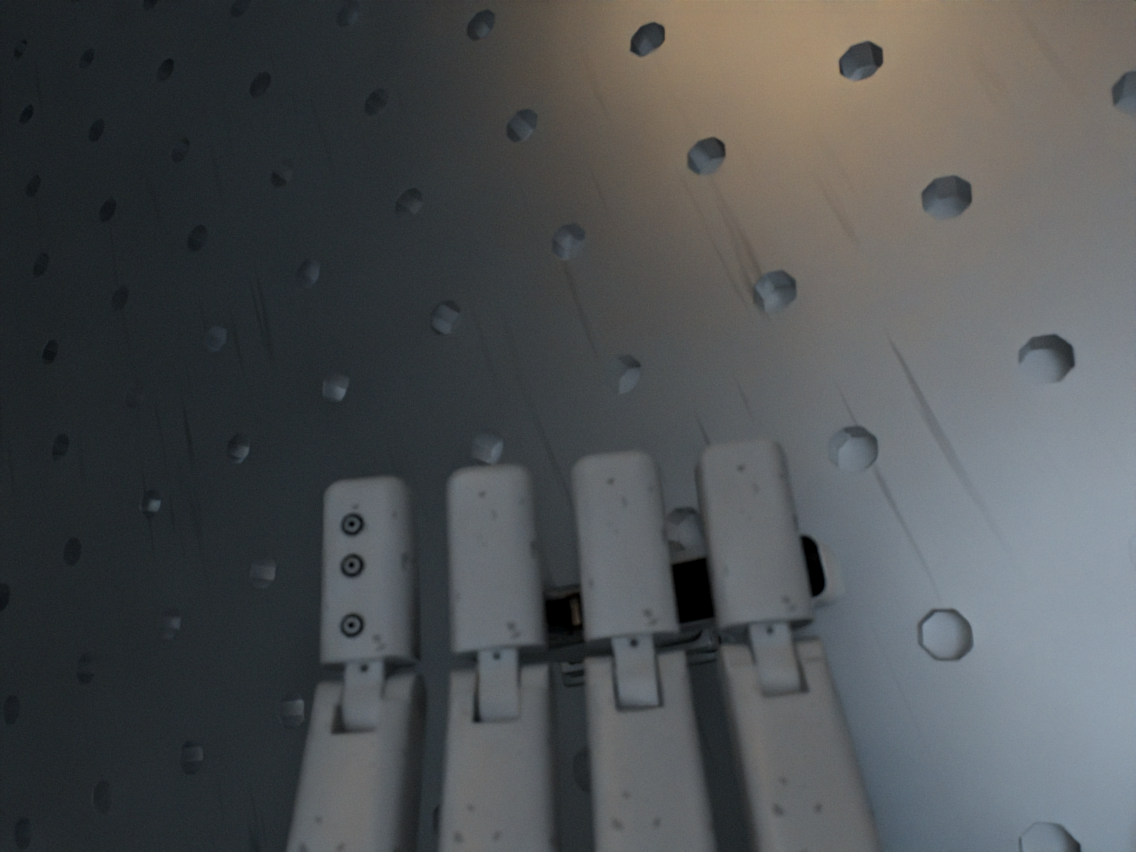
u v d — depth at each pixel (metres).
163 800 0.315
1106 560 0.197
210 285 0.362
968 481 0.214
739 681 0.121
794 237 0.248
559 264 0.283
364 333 0.316
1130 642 0.192
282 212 0.350
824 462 0.232
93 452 0.375
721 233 0.259
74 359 0.396
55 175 0.436
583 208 0.284
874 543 0.222
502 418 0.281
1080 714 0.194
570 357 0.274
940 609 0.211
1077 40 0.223
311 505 0.311
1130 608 0.193
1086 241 0.213
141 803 0.320
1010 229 0.222
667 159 0.273
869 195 0.241
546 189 0.292
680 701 0.119
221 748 0.307
